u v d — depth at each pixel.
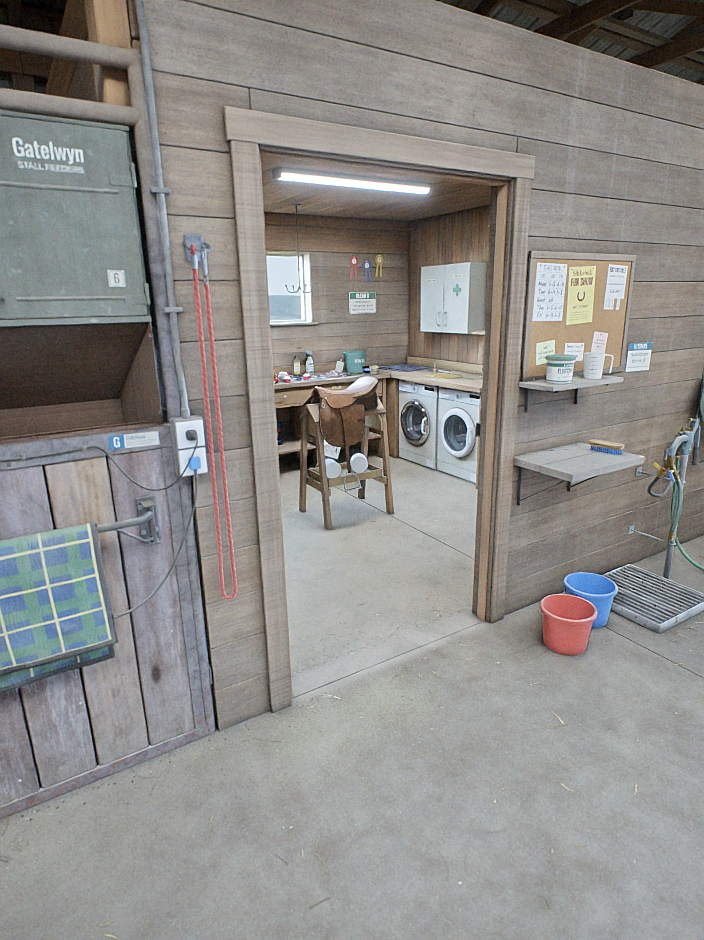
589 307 2.767
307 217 5.585
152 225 1.684
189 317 1.801
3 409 1.820
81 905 1.593
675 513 3.183
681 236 3.038
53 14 4.343
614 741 2.143
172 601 2.002
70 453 1.711
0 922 1.552
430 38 2.010
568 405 2.875
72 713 1.909
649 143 2.736
